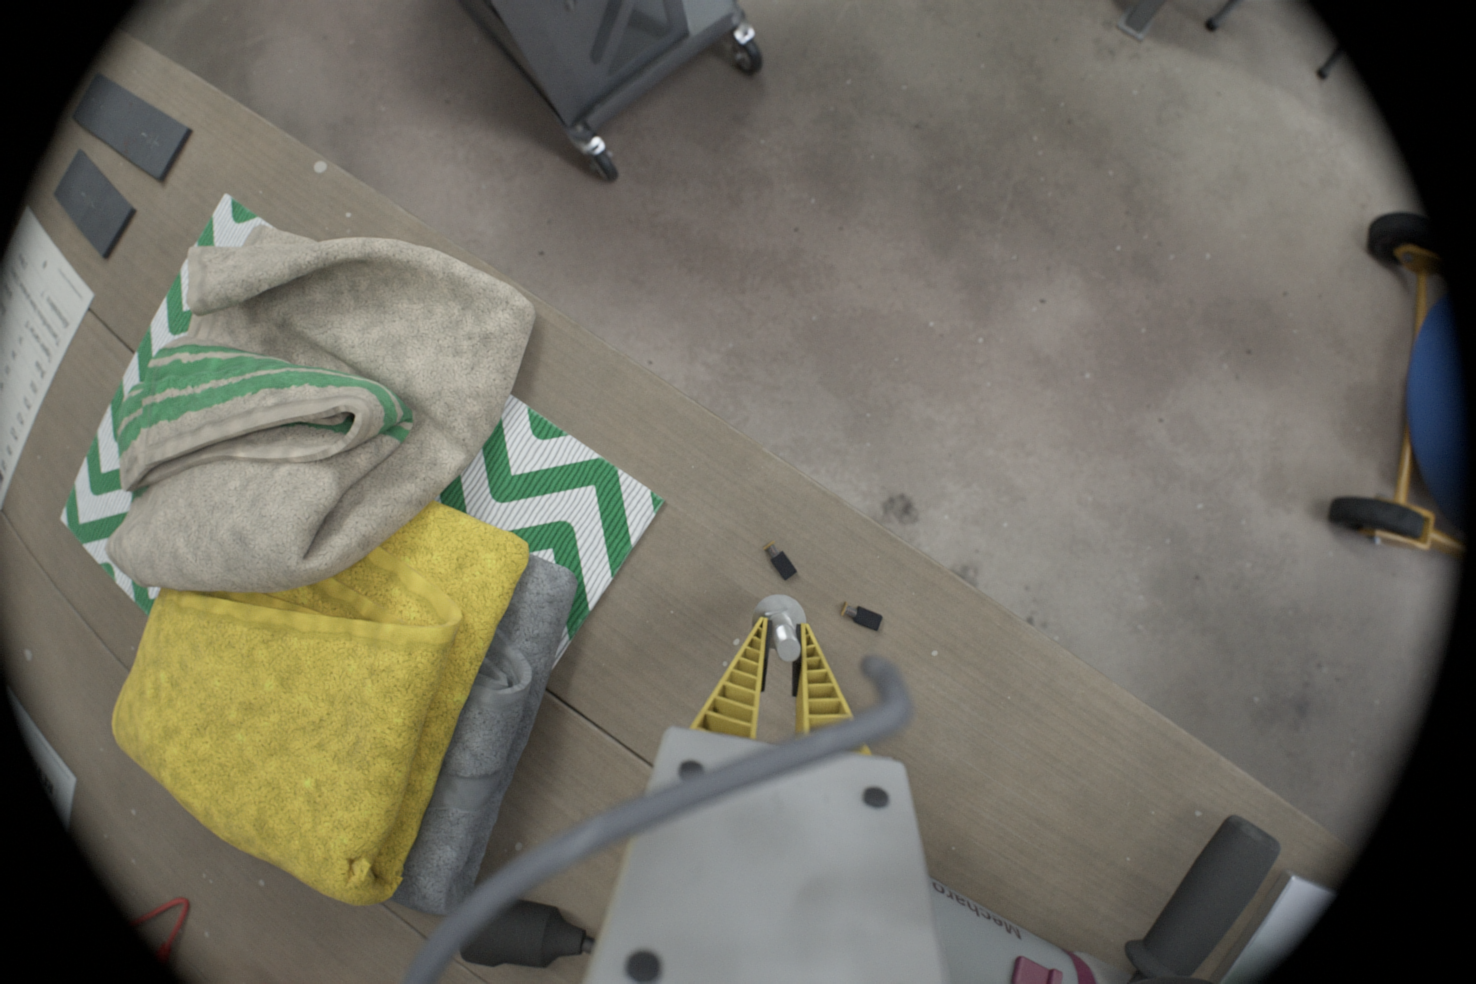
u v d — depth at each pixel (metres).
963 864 0.323
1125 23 1.184
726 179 1.259
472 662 0.305
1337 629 1.124
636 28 1.157
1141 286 1.181
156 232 0.378
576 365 0.349
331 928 0.354
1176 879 0.311
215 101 0.377
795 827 0.136
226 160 0.374
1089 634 1.173
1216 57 1.175
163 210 0.378
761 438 1.239
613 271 1.274
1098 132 1.195
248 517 0.273
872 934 0.110
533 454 0.346
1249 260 1.161
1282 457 1.146
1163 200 1.180
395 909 0.350
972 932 0.276
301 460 0.285
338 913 0.353
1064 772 0.319
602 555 0.341
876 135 1.235
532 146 1.298
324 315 0.335
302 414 0.283
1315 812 1.113
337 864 0.271
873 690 0.330
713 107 1.266
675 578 0.341
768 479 0.338
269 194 0.370
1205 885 0.274
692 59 1.273
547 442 0.345
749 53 1.181
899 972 0.103
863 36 1.243
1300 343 1.147
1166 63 1.185
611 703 0.342
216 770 0.289
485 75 1.313
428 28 1.330
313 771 0.286
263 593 0.304
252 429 0.286
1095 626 1.172
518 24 0.880
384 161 1.328
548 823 0.343
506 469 0.347
